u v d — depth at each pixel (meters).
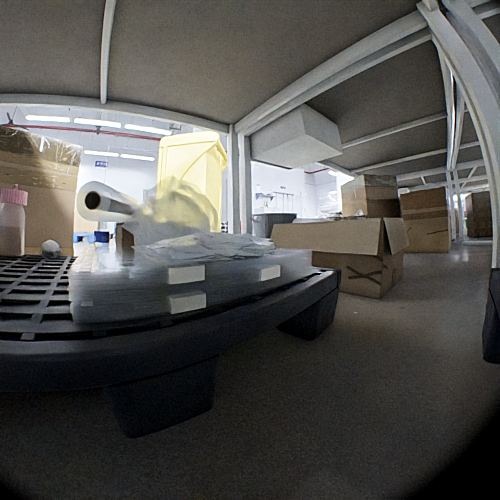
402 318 0.320
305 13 0.386
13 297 0.172
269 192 6.668
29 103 0.624
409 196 1.133
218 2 0.384
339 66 0.525
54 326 0.142
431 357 0.156
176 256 0.235
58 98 0.700
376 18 0.318
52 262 0.430
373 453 0.061
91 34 0.434
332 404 0.158
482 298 0.207
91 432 0.110
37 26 0.320
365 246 0.520
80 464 0.062
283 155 1.115
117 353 0.131
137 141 7.175
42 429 0.083
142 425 0.126
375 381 0.171
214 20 0.451
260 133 1.110
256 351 0.328
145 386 0.137
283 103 0.812
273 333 0.396
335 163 1.747
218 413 0.174
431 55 0.340
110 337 0.149
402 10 0.246
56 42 0.415
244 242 0.291
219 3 0.387
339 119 0.974
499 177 0.139
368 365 0.213
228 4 0.390
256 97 0.866
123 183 6.805
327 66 0.567
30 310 0.157
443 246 0.839
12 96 0.573
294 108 0.874
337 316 0.430
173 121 0.994
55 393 0.149
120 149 6.834
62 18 0.334
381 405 0.122
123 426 0.117
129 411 0.123
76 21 0.364
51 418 0.105
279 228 0.944
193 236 0.282
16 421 0.073
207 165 2.147
